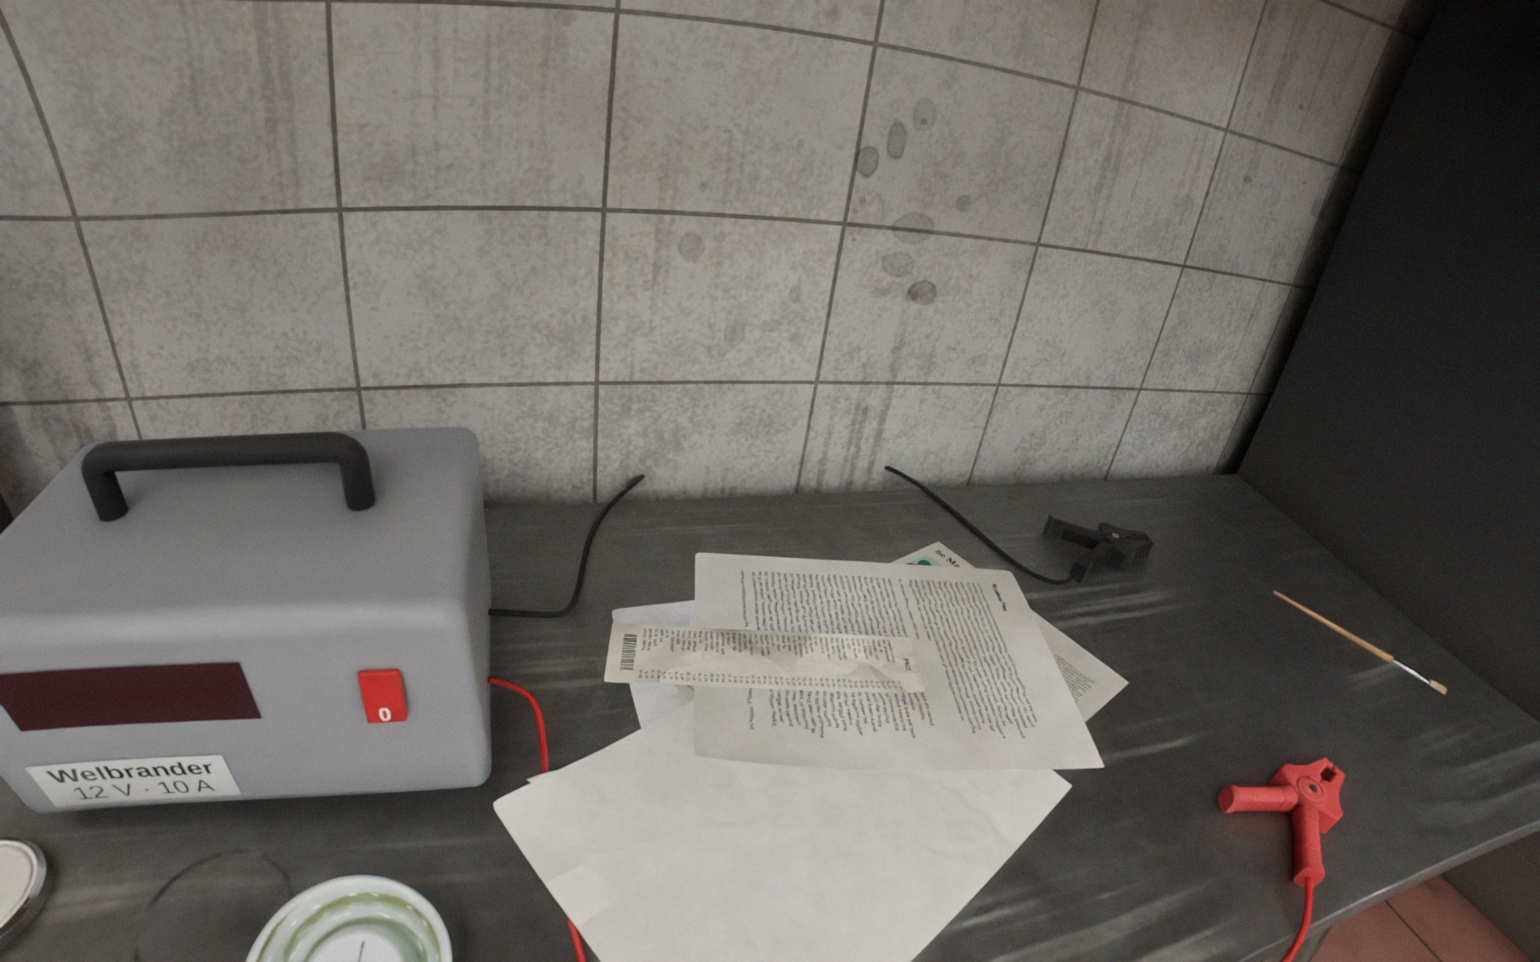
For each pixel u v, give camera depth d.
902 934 0.371
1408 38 0.653
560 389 0.640
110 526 0.333
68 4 0.387
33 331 0.478
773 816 0.424
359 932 0.321
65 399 0.512
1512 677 0.581
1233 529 0.783
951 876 0.404
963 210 0.646
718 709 0.488
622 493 0.681
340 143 0.483
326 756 0.356
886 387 0.729
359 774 0.369
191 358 0.529
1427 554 0.658
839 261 0.644
